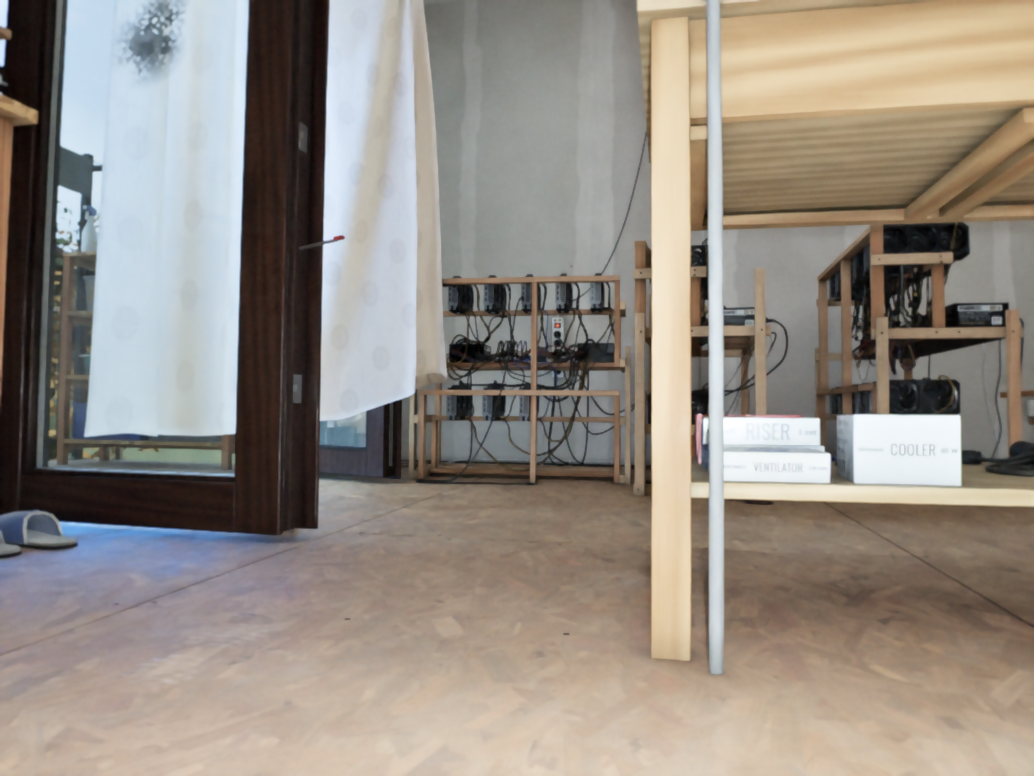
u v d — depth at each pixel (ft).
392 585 3.808
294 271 5.055
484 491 8.169
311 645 2.829
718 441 2.581
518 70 12.549
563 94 12.376
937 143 3.065
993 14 2.599
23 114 3.923
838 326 11.357
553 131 12.382
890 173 3.467
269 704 2.257
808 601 3.536
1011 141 2.813
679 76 2.780
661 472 2.731
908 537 5.335
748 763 1.901
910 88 2.646
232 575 3.984
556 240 12.292
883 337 7.438
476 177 12.614
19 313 5.519
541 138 12.418
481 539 5.175
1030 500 2.511
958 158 3.242
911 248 7.765
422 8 9.235
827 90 2.703
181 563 4.267
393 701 2.296
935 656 2.732
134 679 2.441
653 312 2.762
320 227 5.223
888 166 3.368
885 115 2.783
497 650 2.796
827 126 2.903
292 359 5.029
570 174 12.293
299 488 5.106
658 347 2.753
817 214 4.092
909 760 1.910
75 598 3.452
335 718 2.163
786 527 5.785
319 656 2.704
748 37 2.768
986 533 5.508
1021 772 1.837
